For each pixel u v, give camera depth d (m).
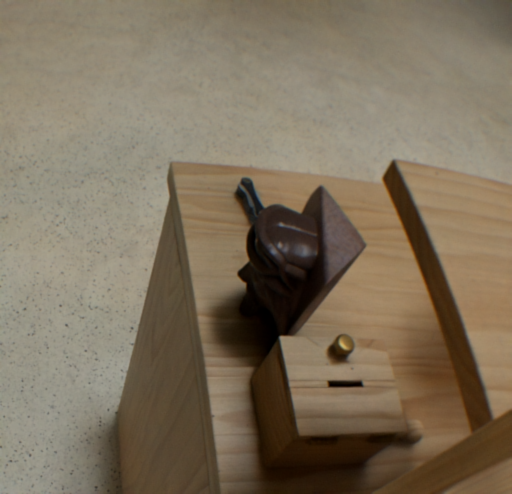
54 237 1.823
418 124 2.295
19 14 2.421
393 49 2.607
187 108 2.151
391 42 2.645
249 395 0.651
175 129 2.086
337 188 0.805
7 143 2.000
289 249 0.534
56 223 1.848
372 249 0.759
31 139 2.014
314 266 0.535
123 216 1.877
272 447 0.592
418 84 2.468
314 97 2.277
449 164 2.191
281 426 0.567
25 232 1.826
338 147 2.135
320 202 0.553
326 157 2.098
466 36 2.891
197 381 0.694
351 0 2.841
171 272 0.827
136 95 2.165
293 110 2.214
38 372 1.626
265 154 2.067
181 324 0.774
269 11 2.618
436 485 0.237
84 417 1.580
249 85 2.264
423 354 0.692
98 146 2.015
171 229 0.814
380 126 2.242
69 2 2.495
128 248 1.822
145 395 1.093
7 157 1.968
